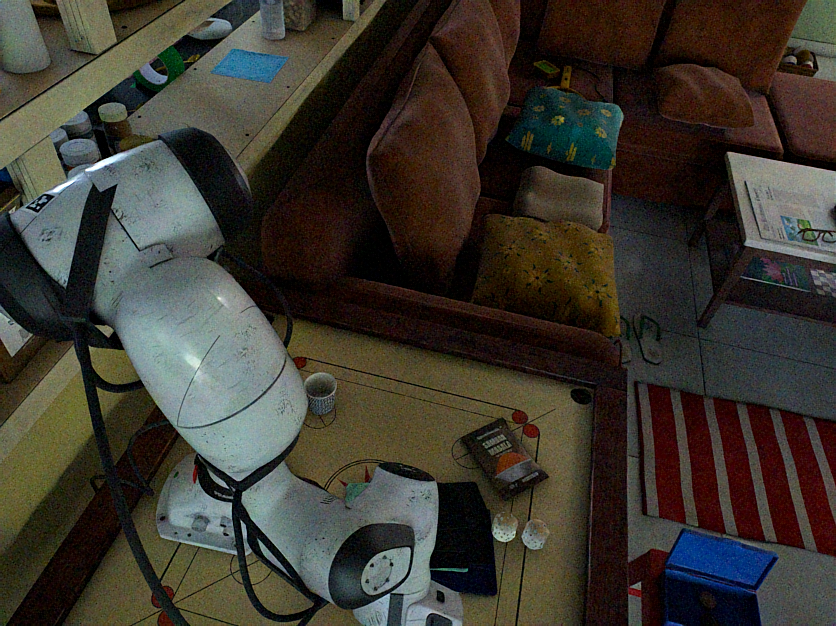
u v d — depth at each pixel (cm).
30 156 78.8
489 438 114.0
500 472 109.3
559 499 108.5
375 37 234.6
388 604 68.5
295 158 181.1
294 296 136.1
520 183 213.2
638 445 194.4
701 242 272.4
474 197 186.6
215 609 91.5
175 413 47.0
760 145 251.7
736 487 186.3
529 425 119.1
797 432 202.4
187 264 45.8
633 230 274.7
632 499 181.0
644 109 264.9
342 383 122.6
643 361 219.8
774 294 228.4
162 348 43.7
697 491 184.2
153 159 48.1
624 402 122.6
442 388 123.7
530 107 228.3
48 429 100.5
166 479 104.4
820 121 269.2
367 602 62.1
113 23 94.2
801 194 222.7
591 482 109.8
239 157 136.4
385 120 157.5
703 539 113.9
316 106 188.5
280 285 143.0
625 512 105.8
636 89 278.5
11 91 77.7
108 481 41.0
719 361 222.7
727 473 189.5
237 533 55.7
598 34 280.8
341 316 133.0
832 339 235.4
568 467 113.2
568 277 160.0
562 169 225.5
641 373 215.7
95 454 115.2
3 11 75.7
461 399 122.1
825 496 186.6
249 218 52.9
